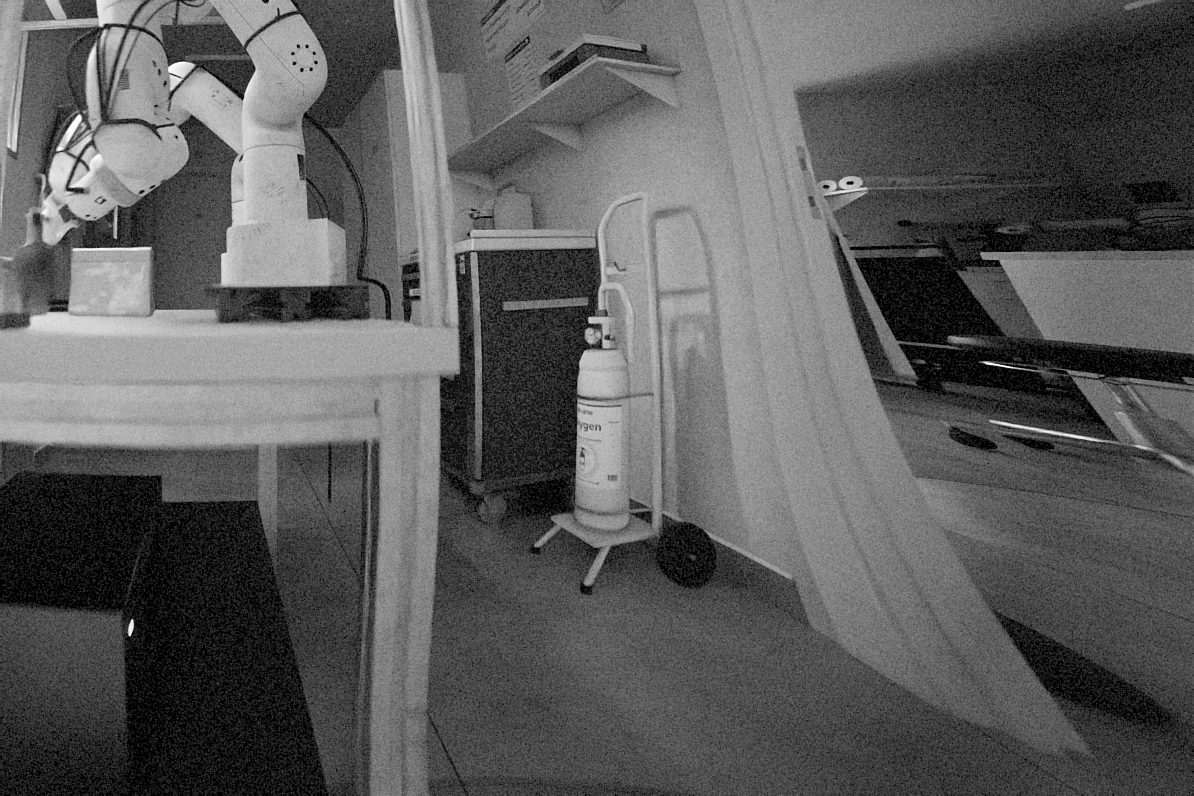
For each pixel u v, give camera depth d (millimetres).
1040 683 766
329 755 619
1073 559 1206
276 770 411
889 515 783
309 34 539
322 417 331
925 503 796
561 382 1412
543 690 706
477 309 1448
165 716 481
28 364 315
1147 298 1872
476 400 1407
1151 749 787
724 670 744
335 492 1800
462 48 2456
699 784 594
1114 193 3423
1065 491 1570
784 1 2449
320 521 1544
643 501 1205
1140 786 733
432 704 700
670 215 1181
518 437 1386
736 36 948
